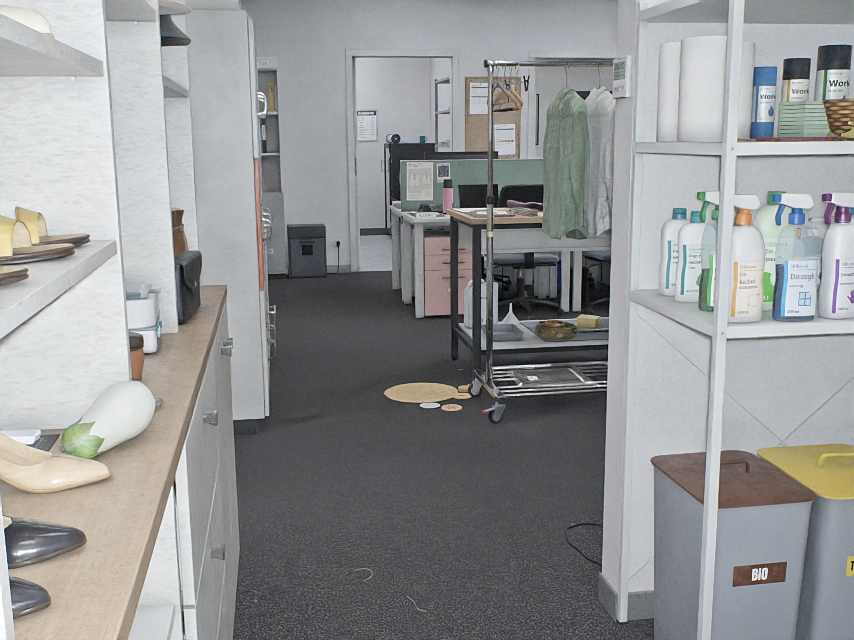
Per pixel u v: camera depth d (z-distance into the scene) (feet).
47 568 2.949
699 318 6.543
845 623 7.129
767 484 7.058
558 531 10.302
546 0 29.944
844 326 6.384
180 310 6.790
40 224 4.043
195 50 12.692
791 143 6.075
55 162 4.163
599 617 8.449
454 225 17.765
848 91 7.450
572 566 9.458
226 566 7.180
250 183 13.138
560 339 16.559
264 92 29.020
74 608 2.694
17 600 2.627
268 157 29.407
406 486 11.683
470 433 13.756
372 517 10.736
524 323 18.162
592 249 16.538
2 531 2.339
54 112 4.123
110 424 3.987
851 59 7.756
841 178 7.942
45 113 4.118
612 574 8.447
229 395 8.542
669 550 7.485
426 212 22.090
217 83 12.817
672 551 7.429
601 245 16.578
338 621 8.425
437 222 22.638
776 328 6.306
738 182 7.802
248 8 28.565
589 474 12.034
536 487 11.605
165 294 6.499
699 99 6.773
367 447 13.178
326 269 29.409
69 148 4.161
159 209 6.386
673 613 7.496
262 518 10.739
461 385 16.436
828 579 7.036
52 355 4.318
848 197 6.347
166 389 5.064
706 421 8.170
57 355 4.321
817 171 7.895
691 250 7.085
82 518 3.338
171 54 8.228
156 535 3.385
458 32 29.695
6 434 4.149
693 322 6.597
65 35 4.071
